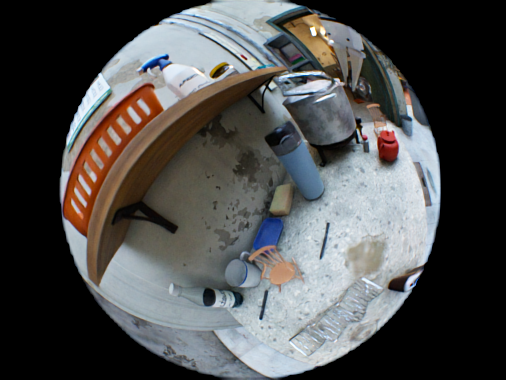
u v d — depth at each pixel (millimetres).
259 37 561
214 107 199
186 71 139
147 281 168
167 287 203
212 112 228
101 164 115
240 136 387
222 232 337
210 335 593
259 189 435
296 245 301
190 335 443
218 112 292
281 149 245
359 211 221
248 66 406
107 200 52
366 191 228
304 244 286
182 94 165
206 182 312
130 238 168
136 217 124
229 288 334
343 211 259
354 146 332
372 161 245
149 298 149
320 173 397
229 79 140
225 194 349
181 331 440
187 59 220
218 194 335
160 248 219
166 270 216
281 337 115
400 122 461
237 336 573
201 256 289
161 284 194
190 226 278
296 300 188
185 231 268
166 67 116
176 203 259
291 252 297
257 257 359
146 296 146
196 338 433
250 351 338
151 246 204
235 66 369
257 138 437
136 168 85
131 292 114
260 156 444
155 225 219
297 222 348
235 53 345
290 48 714
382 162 210
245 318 210
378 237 144
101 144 105
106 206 51
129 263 148
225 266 334
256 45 446
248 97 415
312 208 340
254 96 438
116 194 62
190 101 107
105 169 58
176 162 260
